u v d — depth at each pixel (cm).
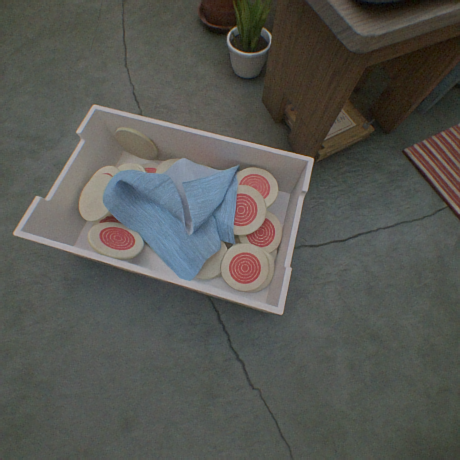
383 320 49.5
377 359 47.0
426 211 57.8
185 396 44.5
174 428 42.9
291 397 44.7
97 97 68.3
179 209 43.3
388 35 30.5
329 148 59.3
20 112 66.1
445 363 47.0
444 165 61.6
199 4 78.5
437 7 31.3
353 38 30.4
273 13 81.7
